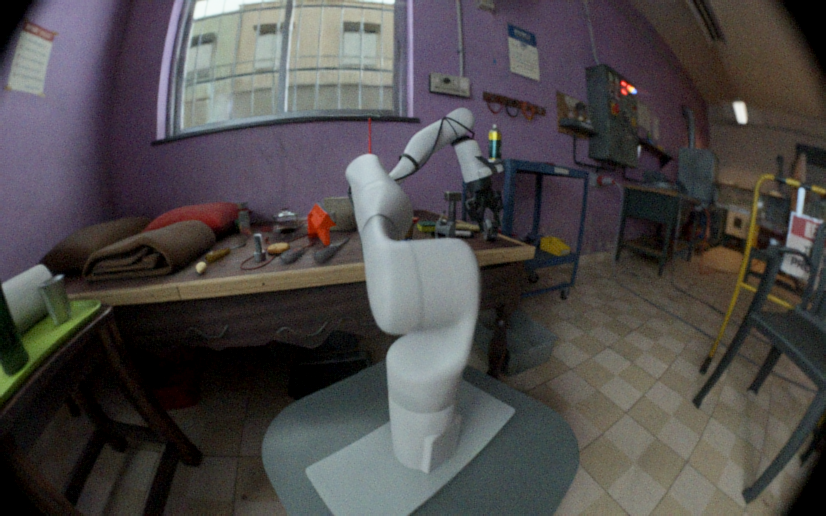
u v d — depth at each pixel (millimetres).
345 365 984
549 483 270
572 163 1748
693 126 2251
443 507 260
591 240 2073
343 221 902
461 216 1564
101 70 499
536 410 419
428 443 284
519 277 740
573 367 905
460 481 300
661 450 432
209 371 849
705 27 794
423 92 1271
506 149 1531
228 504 378
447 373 257
